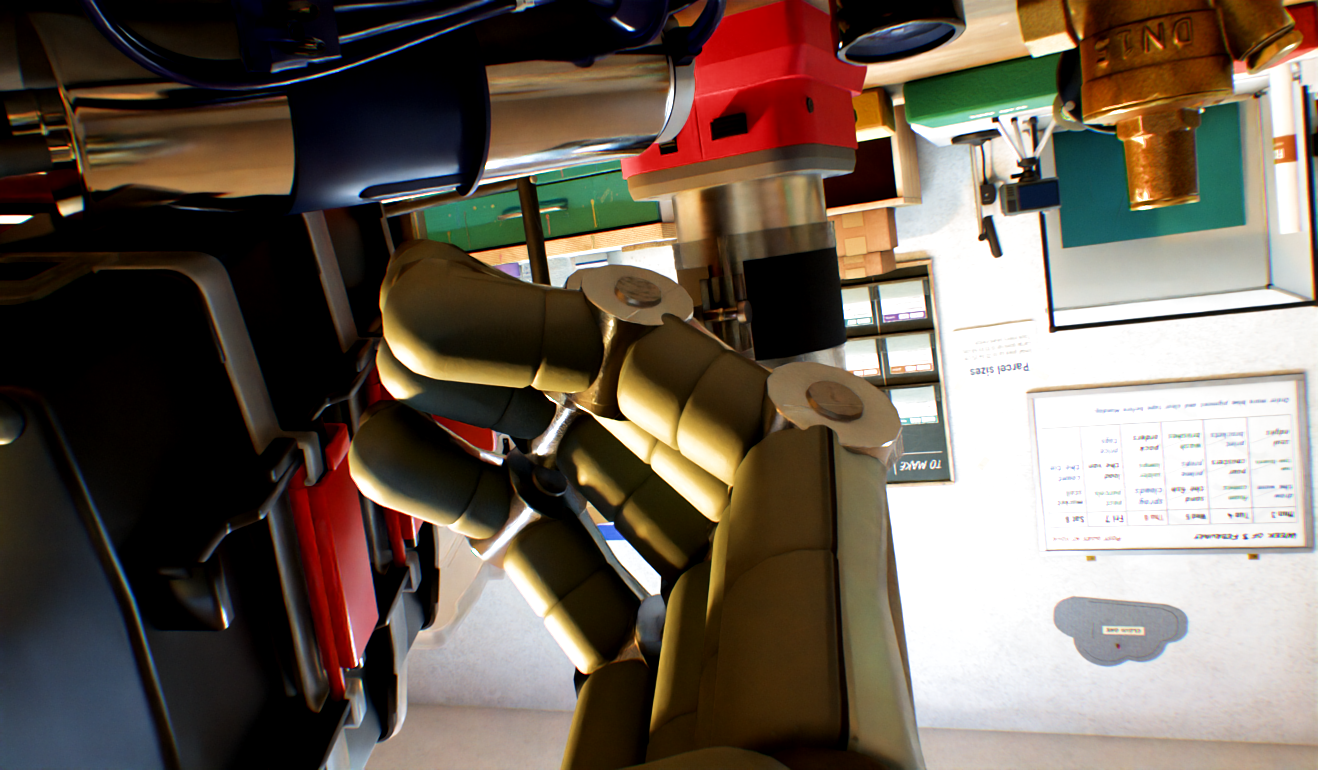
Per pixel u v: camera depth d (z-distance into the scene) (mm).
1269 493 2422
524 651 3313
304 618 276
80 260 235
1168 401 2470
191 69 190
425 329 105
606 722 137
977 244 2579
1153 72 266
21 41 216
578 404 116
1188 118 276
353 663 263
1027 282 2550
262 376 252
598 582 151
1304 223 1981
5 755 207
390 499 148
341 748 305
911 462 2721
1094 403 2533
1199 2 265
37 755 206
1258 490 2430
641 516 145
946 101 582
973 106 575
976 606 2736
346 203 253
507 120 262
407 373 140
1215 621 2520
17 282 205
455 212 2407
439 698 3479
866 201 2637
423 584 394
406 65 240
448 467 148
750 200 385
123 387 193
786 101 362
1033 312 2557
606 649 149
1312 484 2392
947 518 2725
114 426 191
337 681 265
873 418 102
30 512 181
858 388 106
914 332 2636
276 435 252
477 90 251
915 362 2666
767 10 351
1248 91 2182
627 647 147
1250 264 2315
